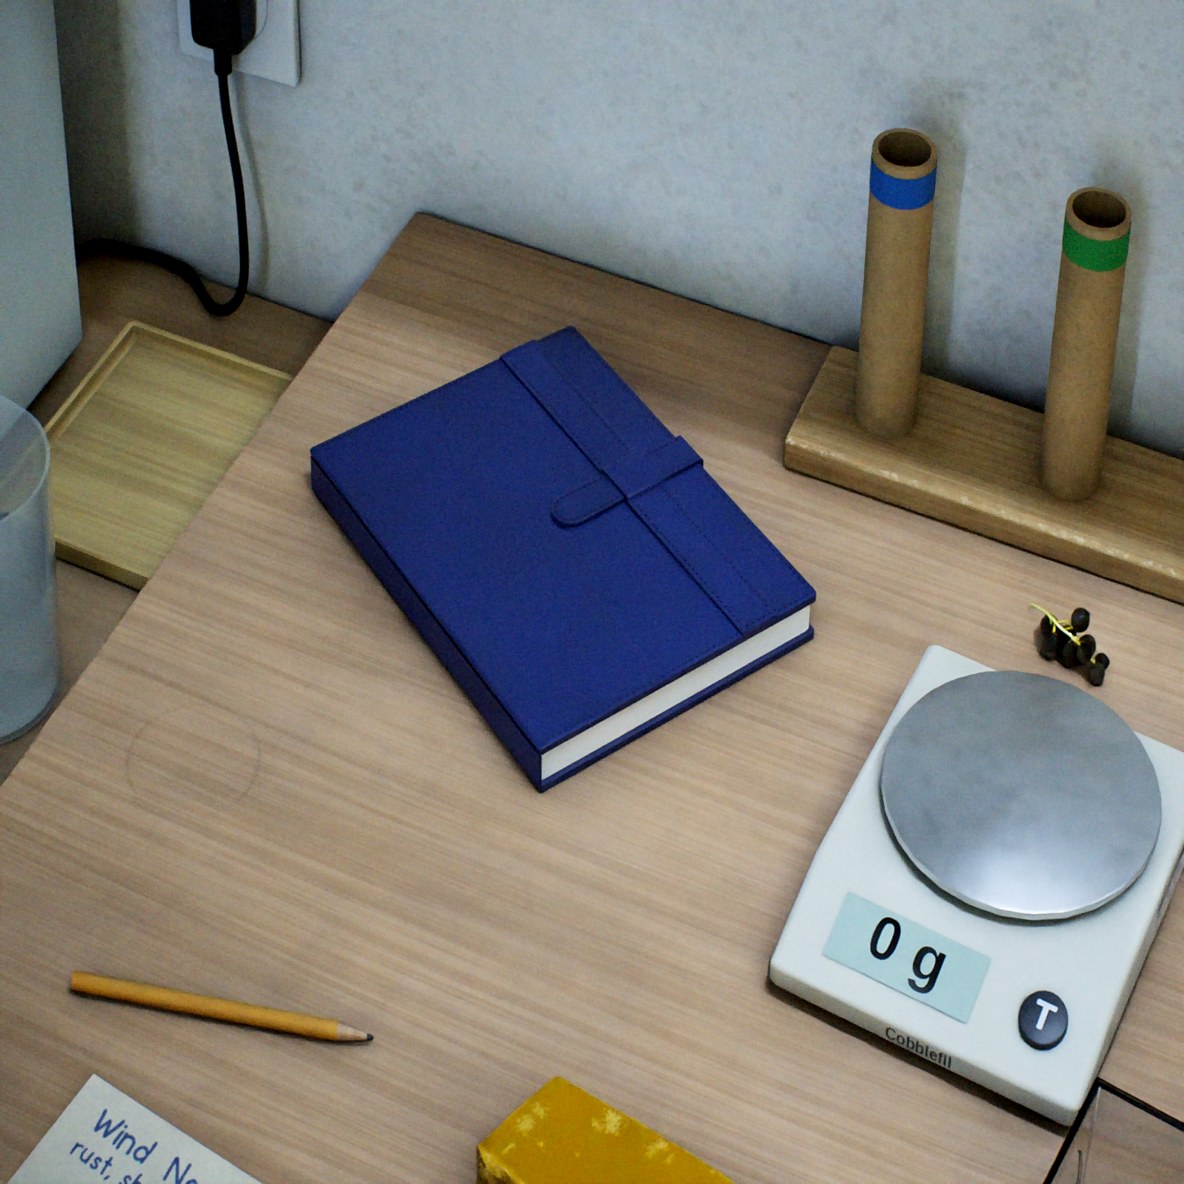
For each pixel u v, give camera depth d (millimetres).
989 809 1179
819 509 1382
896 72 1392
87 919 1170
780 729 1269
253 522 1361
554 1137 1061
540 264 1524
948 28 1368
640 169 1487
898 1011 1126
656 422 1389
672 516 1335
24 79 1457
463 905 1185
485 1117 1103
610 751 1252
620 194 1500
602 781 1242
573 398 1398
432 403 1394
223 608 1315
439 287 1506
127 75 1611
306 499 1375
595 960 1165
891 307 1359
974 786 1189
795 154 1441
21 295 1501
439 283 1509
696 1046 1134
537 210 1529
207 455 1525
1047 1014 1113
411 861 1202
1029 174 1387
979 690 1232
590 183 1505
